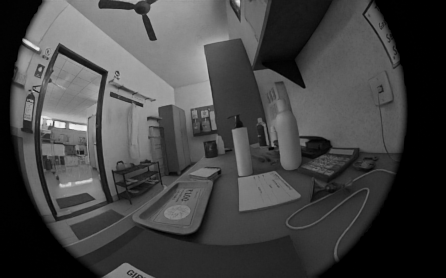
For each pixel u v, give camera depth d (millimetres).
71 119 4248
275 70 404
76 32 648
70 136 4324
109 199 951
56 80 1206
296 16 184
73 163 2383
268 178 226
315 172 150
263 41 299
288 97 529
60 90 1611
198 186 256
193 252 56
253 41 840
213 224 116
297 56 367
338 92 198
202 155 3474
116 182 1177
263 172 282
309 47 276
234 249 56
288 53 355
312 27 204
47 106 1765
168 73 3069
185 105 3892
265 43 308
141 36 1624
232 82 1102
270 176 234
